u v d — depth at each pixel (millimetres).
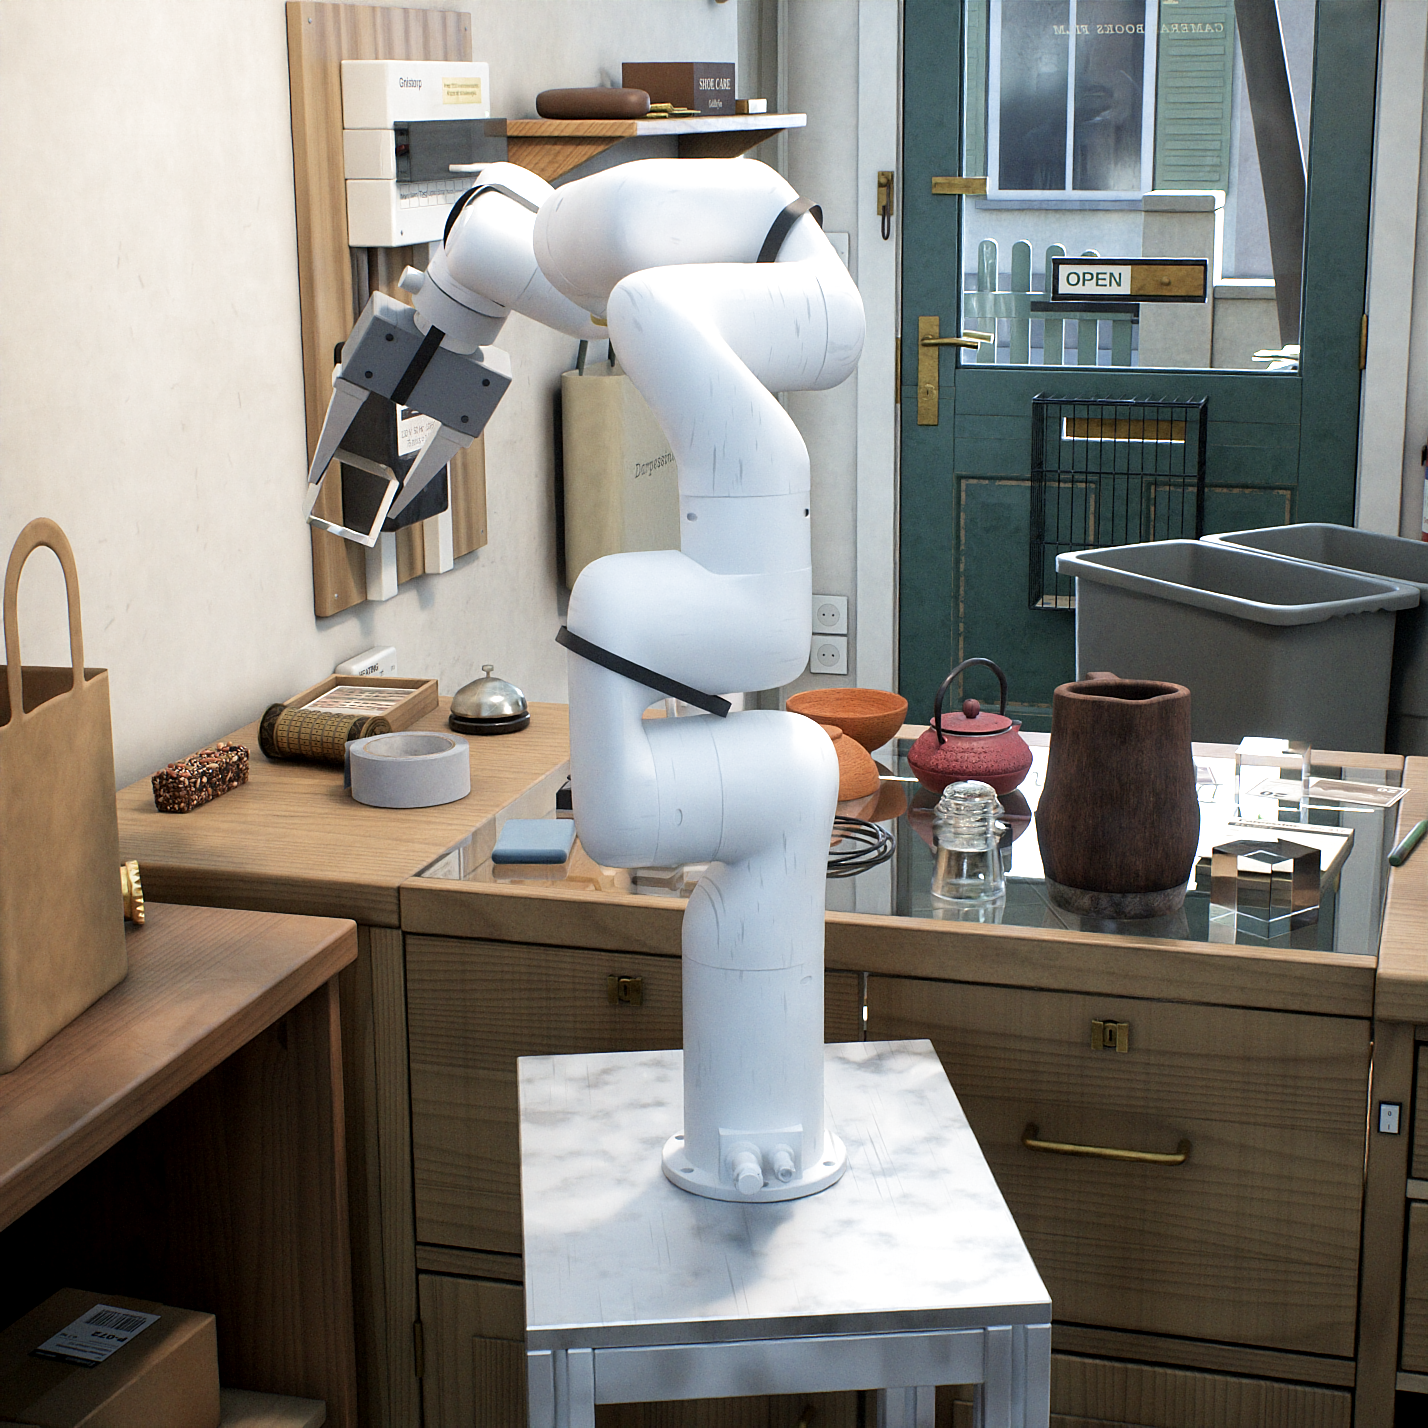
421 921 2119
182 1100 2144
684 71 3591
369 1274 2217
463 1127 2156
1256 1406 2016
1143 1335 2032
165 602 2518
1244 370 5246
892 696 2538
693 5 4058
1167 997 1956
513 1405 2200
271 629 2746
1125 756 1977
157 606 2504
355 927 2088
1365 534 4002
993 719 2386
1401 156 5037
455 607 3243
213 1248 2169
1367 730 3565
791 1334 1525
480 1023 2130
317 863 2174
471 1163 2162
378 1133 2182
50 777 1813
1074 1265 2031
